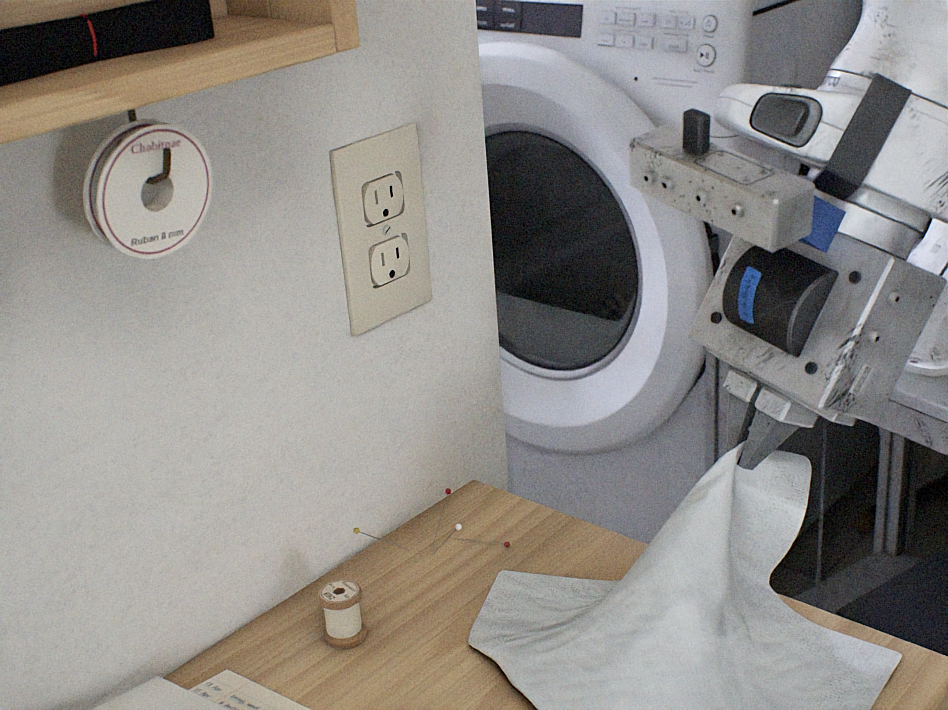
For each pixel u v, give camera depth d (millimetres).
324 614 760
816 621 721
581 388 2036
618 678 630
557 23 1861
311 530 788
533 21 1889
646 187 592
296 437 761
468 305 855
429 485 866
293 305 735
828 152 608
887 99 594
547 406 2083
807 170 686
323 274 748
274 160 701
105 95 517
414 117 776
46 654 660
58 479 641
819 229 612
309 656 725
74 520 654
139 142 561
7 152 582
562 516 841
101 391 649
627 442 1989
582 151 1873
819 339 621
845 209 621
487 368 886
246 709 680
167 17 568
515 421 2126
